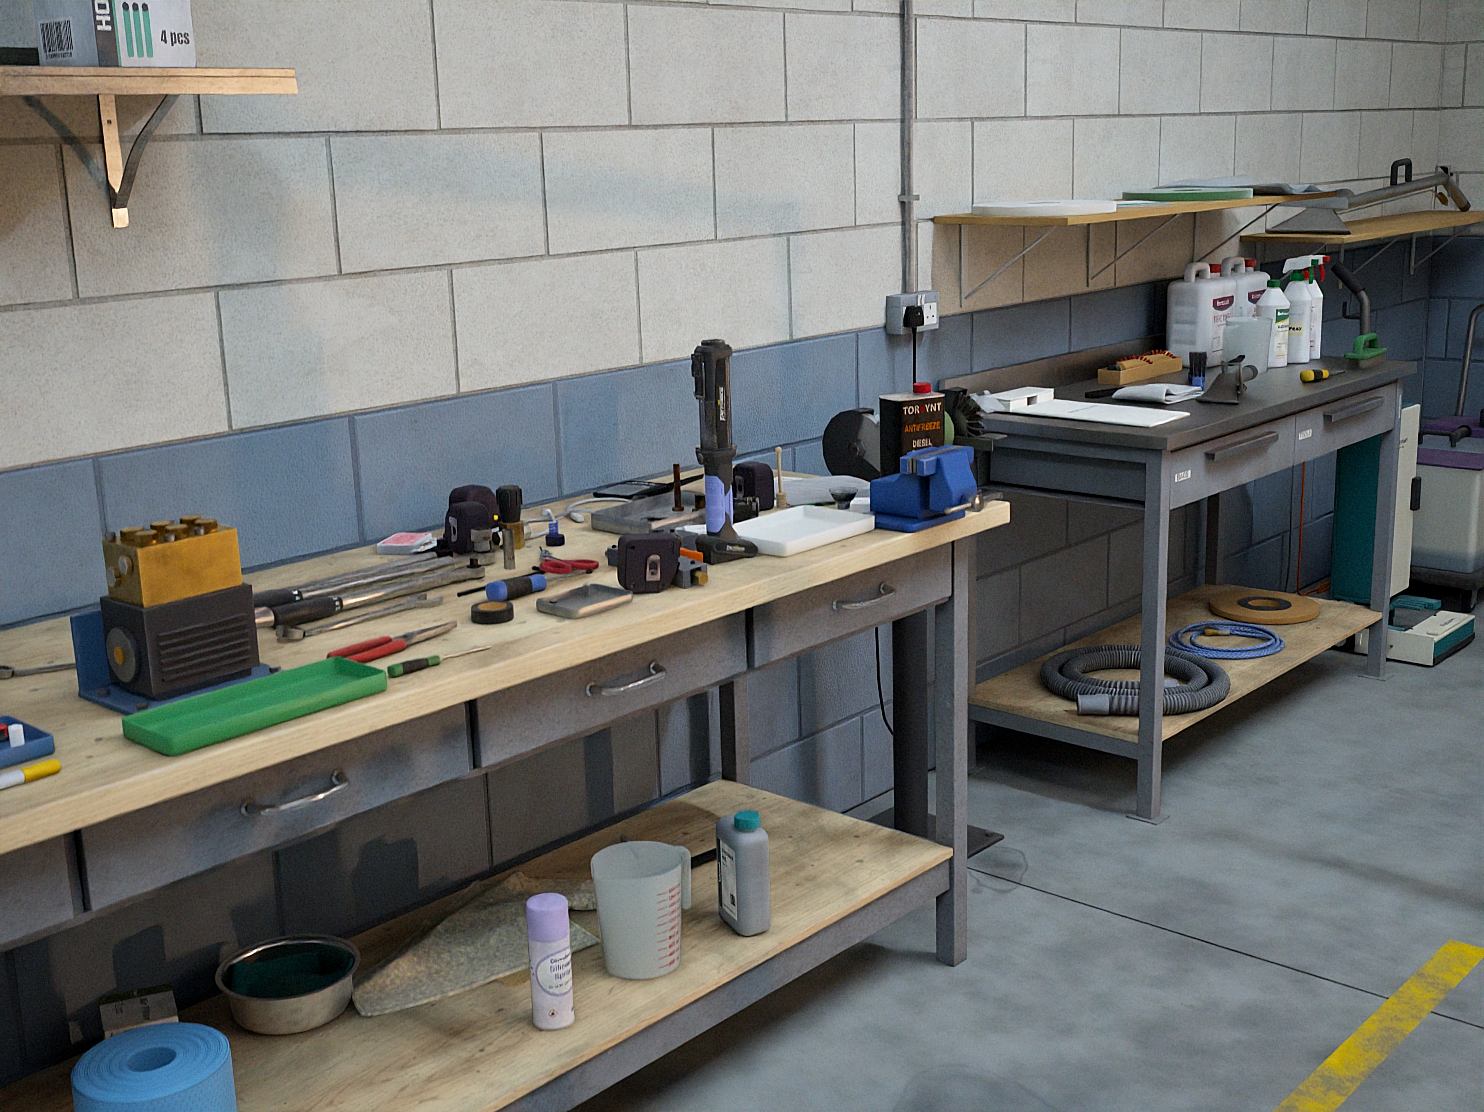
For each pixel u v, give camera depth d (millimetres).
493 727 2289
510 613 2395
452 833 3113
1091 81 4371
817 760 3904
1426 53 5962
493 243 2995
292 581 2653
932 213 3942
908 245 3862
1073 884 3594
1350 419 4439
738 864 2828
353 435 2835
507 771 3193
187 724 1995
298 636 2323
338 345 2785
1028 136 4192
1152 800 3893
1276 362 4615
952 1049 2963
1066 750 4366
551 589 2560
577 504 3141
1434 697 4681
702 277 3402
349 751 2117
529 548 2822
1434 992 3106
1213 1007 3077
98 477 2510
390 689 2111
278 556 2755
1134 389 4108
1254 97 5050
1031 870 3667
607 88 3144
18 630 2425
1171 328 4667
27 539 2439
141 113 2478
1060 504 4547
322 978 2687
